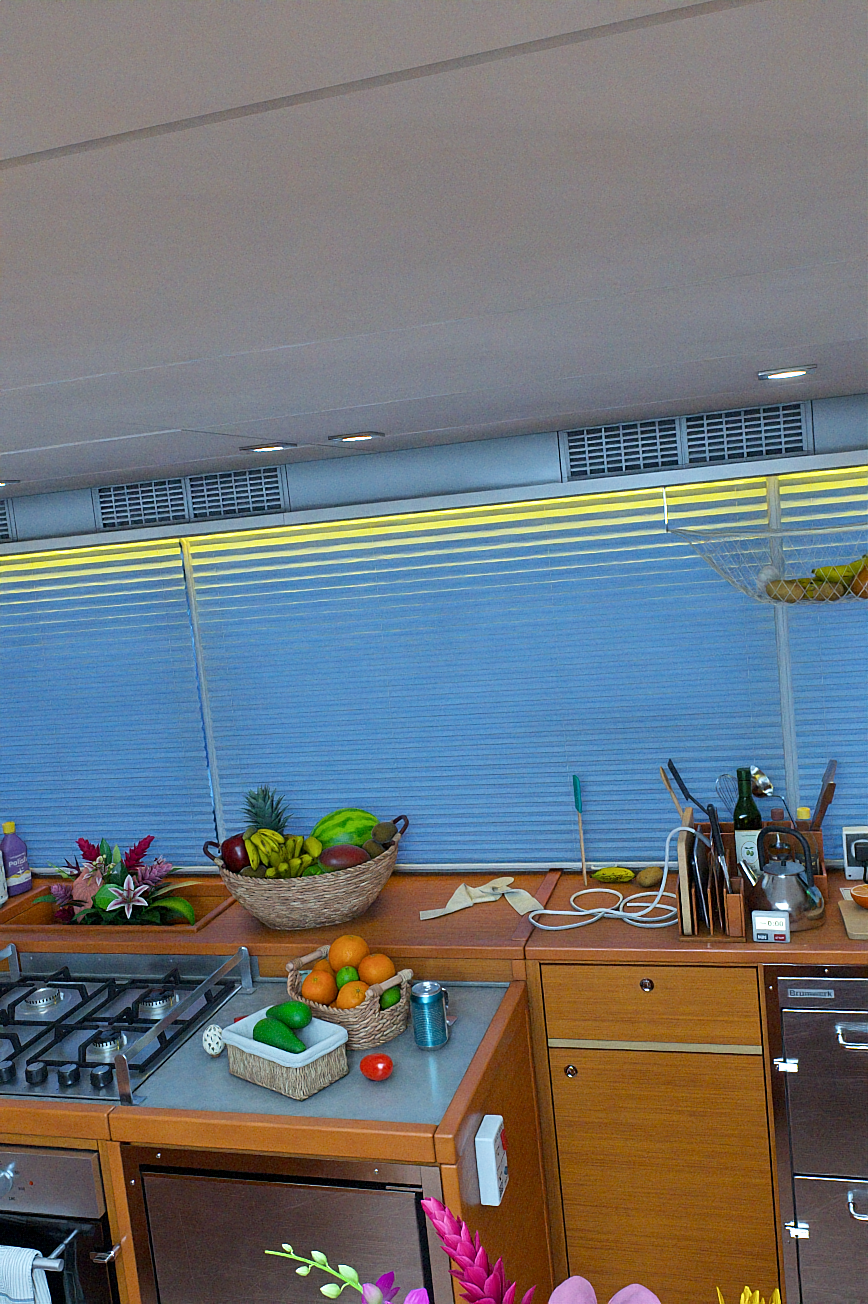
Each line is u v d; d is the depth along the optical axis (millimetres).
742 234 729
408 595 2825
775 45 425
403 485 2411
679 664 2668
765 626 2598
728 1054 2261
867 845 2515
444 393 1445
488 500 2242
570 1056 2352
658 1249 2355
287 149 485
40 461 1824
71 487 2535
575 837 2792
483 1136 1911
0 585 3155
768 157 567
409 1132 1809
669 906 2488
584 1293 955
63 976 2671
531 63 419
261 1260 1912
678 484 2274
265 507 2504
